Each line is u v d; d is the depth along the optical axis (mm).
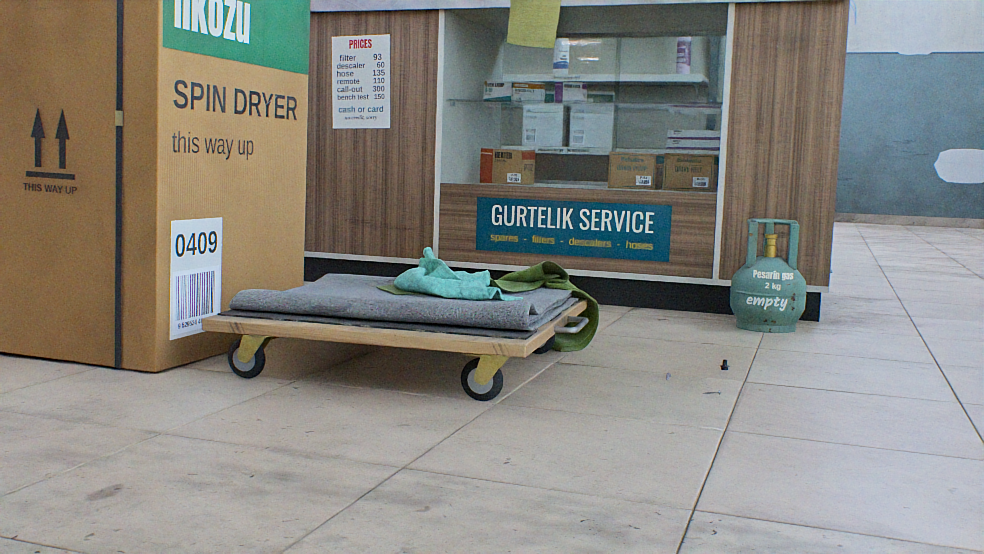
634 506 1222
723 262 2849
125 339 1876
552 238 3011
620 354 2218
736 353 2278
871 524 1185
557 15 2900
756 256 2816
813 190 2747
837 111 2706
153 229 1827
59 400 1649
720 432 1582
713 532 1142
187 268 1922
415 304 1768
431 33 3075
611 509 1209
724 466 1399
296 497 1214
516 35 2946
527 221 3032
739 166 2807
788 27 2726
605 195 2944
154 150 1808
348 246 3246
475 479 1306
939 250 5801
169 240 1863
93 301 1891
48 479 1252
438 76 3083
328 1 3150
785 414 1714
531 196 3020
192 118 1896
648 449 1473
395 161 3159
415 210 3153
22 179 1919
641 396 1814
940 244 6294
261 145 2136
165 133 1822
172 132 1842
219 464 1334
